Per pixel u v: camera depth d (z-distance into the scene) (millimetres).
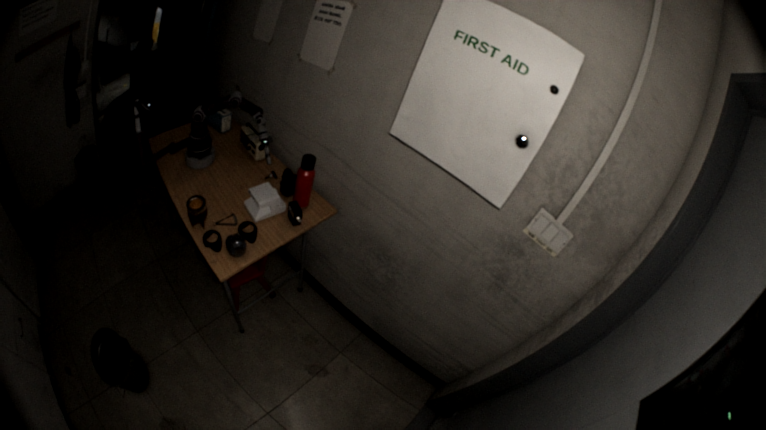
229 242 823
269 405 1028
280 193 1176
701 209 224
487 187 649
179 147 994
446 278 1030
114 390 527
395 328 1352
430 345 1248
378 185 1053
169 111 2574
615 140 480
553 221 693
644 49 288
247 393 1032
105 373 478
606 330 519
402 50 776
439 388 1336
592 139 540
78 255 914
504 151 587
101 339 592
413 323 1251
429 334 1217
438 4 634
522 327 891
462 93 591
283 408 1044
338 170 1147
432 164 886
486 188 651
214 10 1026
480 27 488
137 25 3582
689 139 272
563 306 754
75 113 852
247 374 1118
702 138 204
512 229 798
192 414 769
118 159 1725
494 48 495
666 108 315
